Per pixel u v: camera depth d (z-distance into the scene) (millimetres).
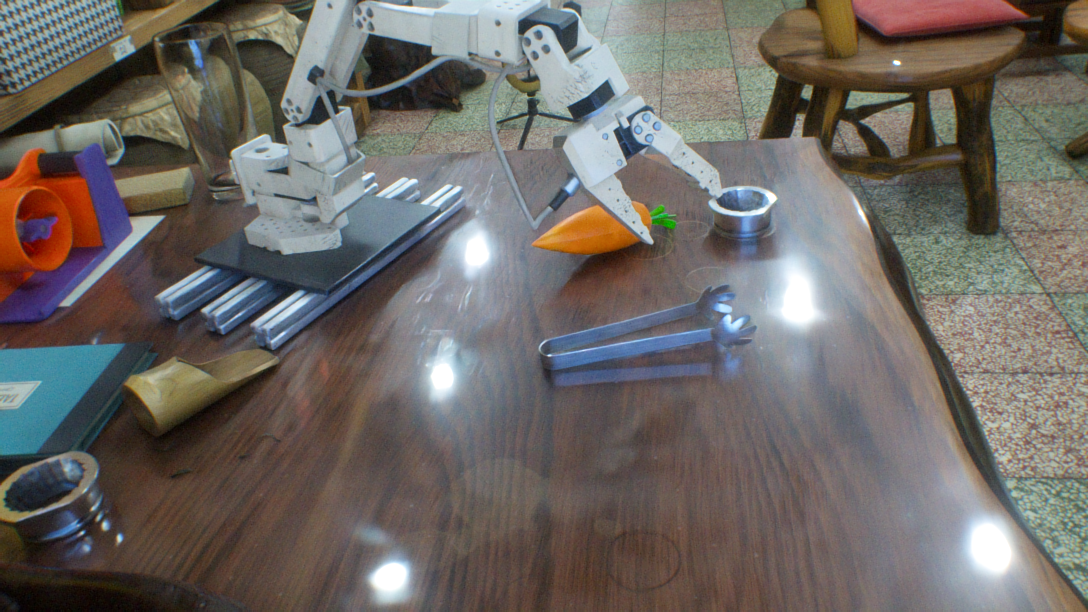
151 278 781
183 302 713
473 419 563
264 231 744
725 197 760
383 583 454
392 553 471
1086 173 2410
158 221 889
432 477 520
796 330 613
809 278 670
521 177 894
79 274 783
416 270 744
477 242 778
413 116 3397
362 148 3147
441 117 3354
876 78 1927
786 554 444
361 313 692
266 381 623
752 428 529
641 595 431
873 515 460
